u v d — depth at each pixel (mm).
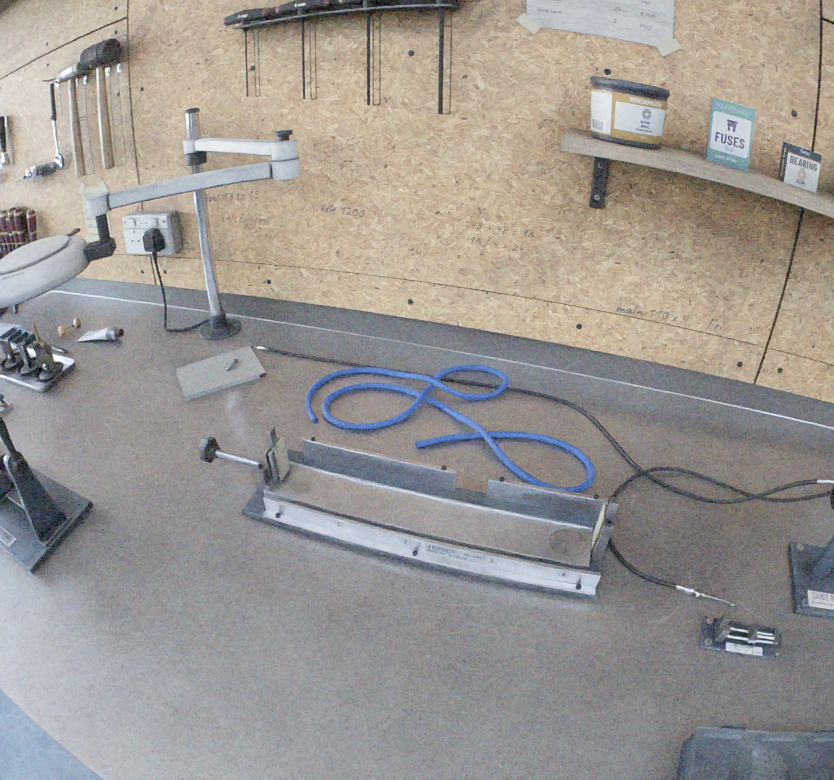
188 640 479
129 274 1115
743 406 828
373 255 897
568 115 667
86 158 967
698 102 585
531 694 443
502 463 724
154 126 874
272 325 1054
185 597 525
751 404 820
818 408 769
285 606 528
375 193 832
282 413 812
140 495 651
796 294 675
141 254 1068
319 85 749
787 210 615
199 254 1015
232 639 487
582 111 656
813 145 545
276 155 644
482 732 411
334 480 664
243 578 555
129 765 344
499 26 619
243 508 631
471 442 760
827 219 591
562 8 573
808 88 497
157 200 973
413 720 423
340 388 853
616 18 556
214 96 807
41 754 913
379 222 859
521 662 475
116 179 975
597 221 742
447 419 804
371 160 801
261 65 752
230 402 834
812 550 545
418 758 390
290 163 651
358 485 657
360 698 442
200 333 1019
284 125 807
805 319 688
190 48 759
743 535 593
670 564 567
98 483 663
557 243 783
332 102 761
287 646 486
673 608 514
